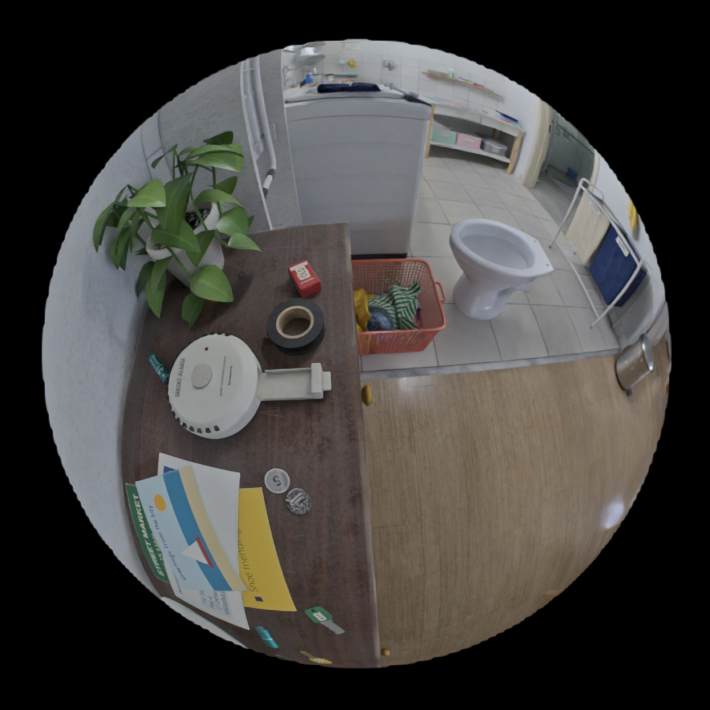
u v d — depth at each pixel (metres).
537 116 1.126
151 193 0.151
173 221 0.198
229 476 0.228
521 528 0.813
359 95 0.580
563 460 0.932
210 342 0.255
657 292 0.603
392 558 0.805
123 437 0.237
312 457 0.243
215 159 0.205
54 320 0.113
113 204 0.154
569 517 0.786
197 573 0.169
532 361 1.159
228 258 0.360
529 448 0.977
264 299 0.323
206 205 0.290
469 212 1.684
